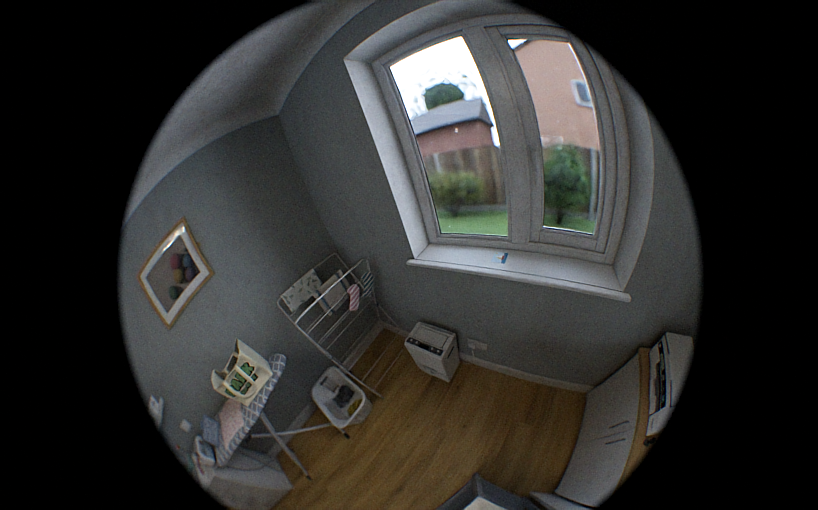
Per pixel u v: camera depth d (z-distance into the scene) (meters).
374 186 0.723
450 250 0.867
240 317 0.776
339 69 0.324
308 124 0.615
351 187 0.802
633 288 0.271
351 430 1.077
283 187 0.889
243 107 0.343
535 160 0.404
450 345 1.036
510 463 0.586
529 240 0.657
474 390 1.133
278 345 1.019
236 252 0.721
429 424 1.019
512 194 0.567
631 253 0.262
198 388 0.400
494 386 1.099
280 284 1.012
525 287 0.620
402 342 1.718
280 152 0.779
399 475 0.719
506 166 0.518
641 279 0.231
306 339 1.219
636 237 0.223
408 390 1.296
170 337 0.284
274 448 0.811
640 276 0.232
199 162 0.318
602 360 0.501
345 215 0.991
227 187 0.564
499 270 0.643
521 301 0.674
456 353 1.189
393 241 0.907
